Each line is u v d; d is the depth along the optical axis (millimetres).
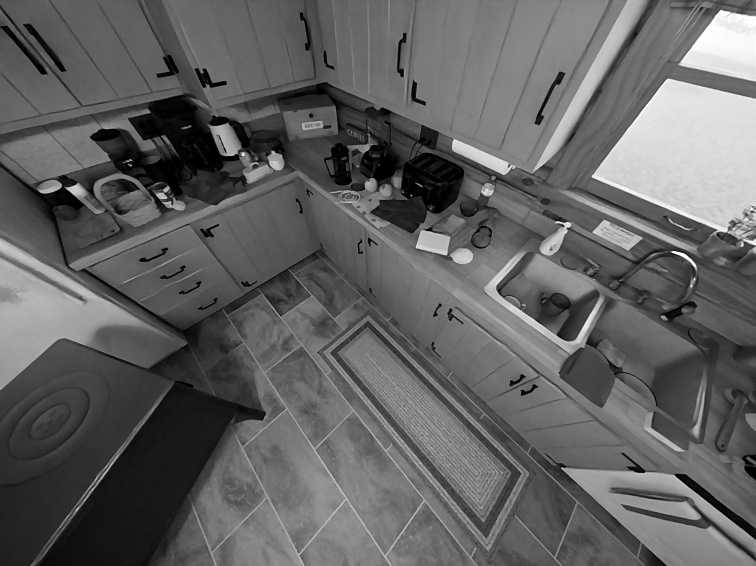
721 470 711
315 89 1973
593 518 1306
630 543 1252
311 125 1775
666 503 858
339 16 1089
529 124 800
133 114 1369
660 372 1040
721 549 779
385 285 1637
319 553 1200
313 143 1809
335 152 1358
